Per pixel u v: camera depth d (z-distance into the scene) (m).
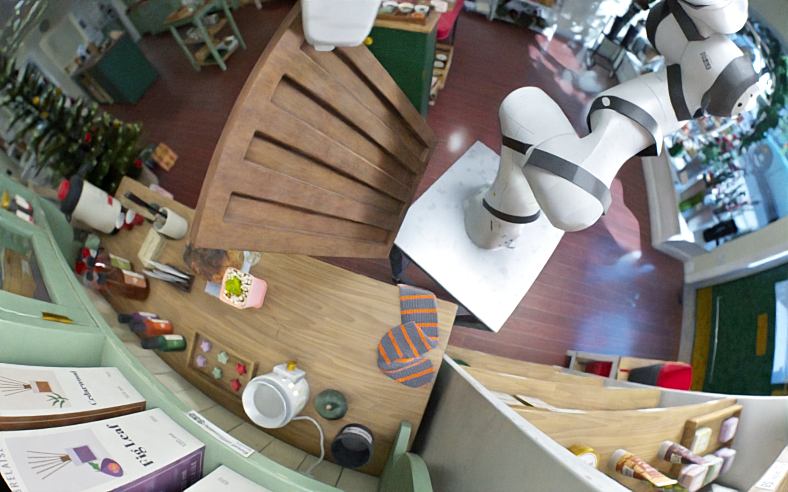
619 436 0.234
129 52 1.598
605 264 1.475
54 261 0.175
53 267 0.163
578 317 1.362
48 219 0.325
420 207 0.694
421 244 0.660
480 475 0.202
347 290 0.577
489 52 2.166
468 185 0.719
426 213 0.688
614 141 0.274
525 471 0.144
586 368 1.126
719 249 1.088
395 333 0.541
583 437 0.242
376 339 0.542
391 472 0.336
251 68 2.086
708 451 0.166
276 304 0.560
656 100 0.231
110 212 0.547
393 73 1.242
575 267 1.469
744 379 0.550
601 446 0.232
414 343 0.531
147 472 0.071
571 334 1.328
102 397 0.103
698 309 1.280
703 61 0.142
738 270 0.867
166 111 1.949
